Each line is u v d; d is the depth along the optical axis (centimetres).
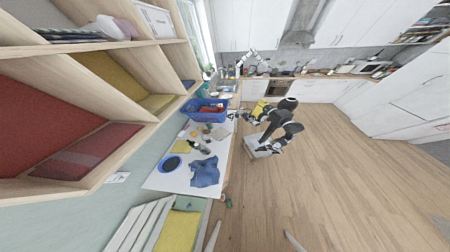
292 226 99.1
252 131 199.9
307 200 113.9
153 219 68.4
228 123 103.8
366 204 109.2
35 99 28.0
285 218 103.6
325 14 138.8
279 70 235.6
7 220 26.4
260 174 137.4
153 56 40.6
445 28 141.7
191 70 71.3
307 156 154.4
